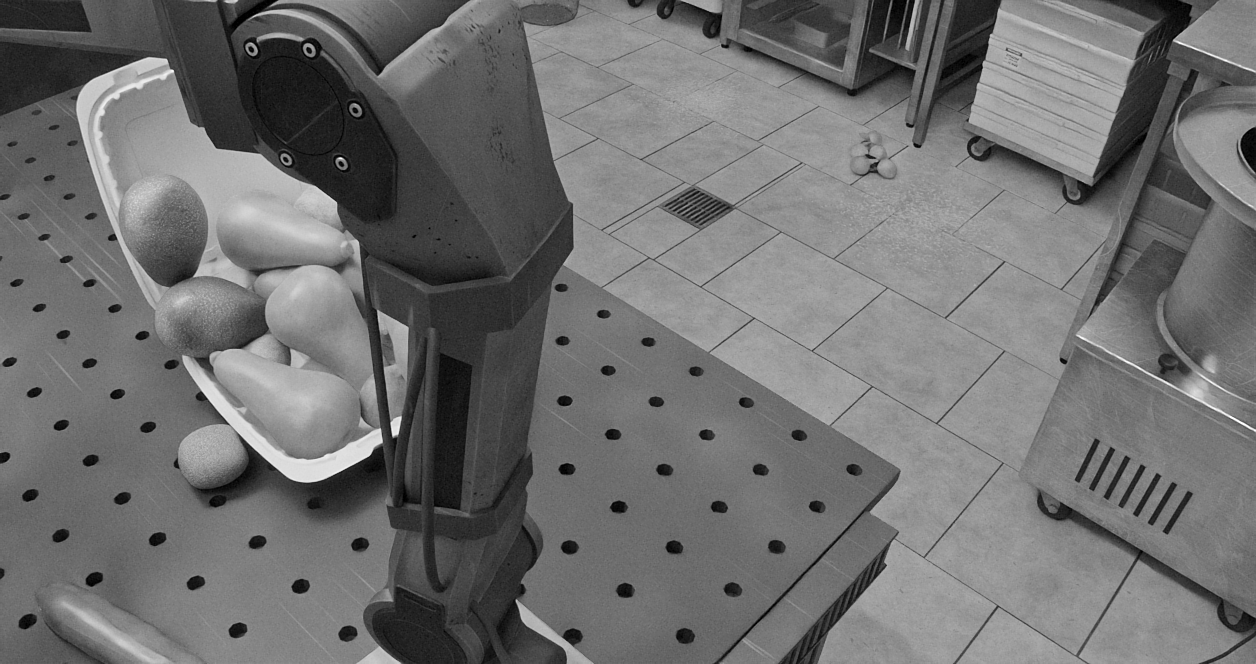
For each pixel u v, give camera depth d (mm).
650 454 777
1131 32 2432
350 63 283
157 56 339
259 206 794
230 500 720
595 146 2897
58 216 974
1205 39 1779
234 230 790
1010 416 2152
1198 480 1621
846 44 3108
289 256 797
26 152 1062
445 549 446
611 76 3231
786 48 3229
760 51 3301
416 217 316
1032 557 1867
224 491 726
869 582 748
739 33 3322
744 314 2364
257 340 781
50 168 1040
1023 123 2766
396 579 455
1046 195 2842
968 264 2563
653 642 653
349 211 318
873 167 2864
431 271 333
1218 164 1438
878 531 734
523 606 650
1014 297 2470
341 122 296
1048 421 1784
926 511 1943
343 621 651
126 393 795
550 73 3227
